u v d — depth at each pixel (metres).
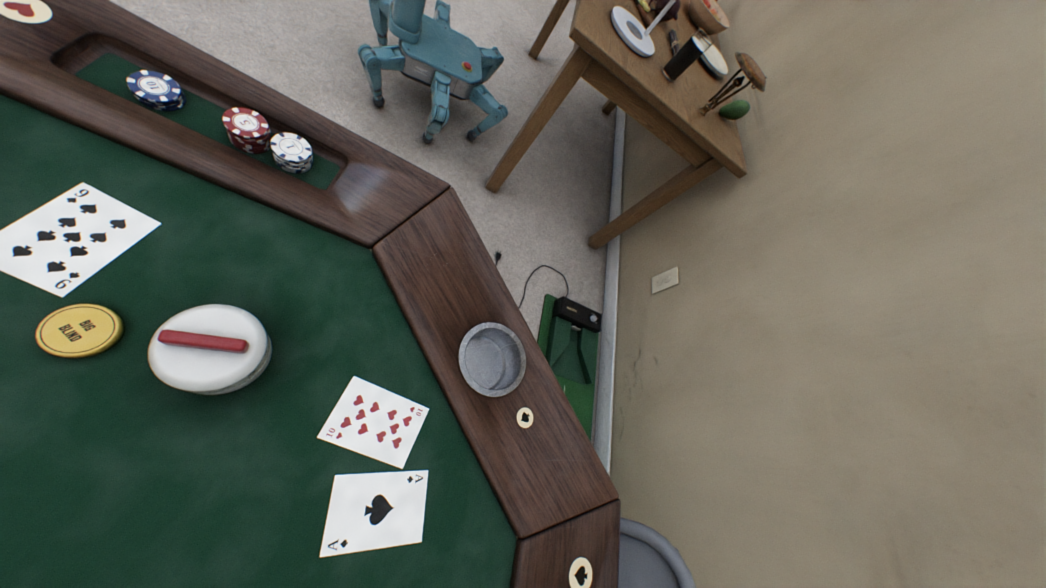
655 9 1.219
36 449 0.228
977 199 0.683
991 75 0.736
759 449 0.851
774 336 0.922
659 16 1.024
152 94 0.328
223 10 1.195
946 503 0.577
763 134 1.216
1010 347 0.580
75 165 0.288
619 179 2.002
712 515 0.887
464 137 1.577
